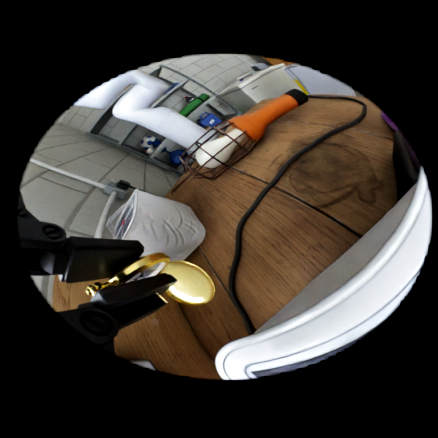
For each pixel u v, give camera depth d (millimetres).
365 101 98
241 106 1412
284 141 200
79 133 906
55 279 100
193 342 141
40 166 250
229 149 227
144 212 176
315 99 180
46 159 297
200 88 1273
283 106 167
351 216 109
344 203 117
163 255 79
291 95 150
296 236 140
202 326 160
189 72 1001
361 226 99
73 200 301
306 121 181
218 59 879
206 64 935
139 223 167
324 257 113
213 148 218
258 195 186
